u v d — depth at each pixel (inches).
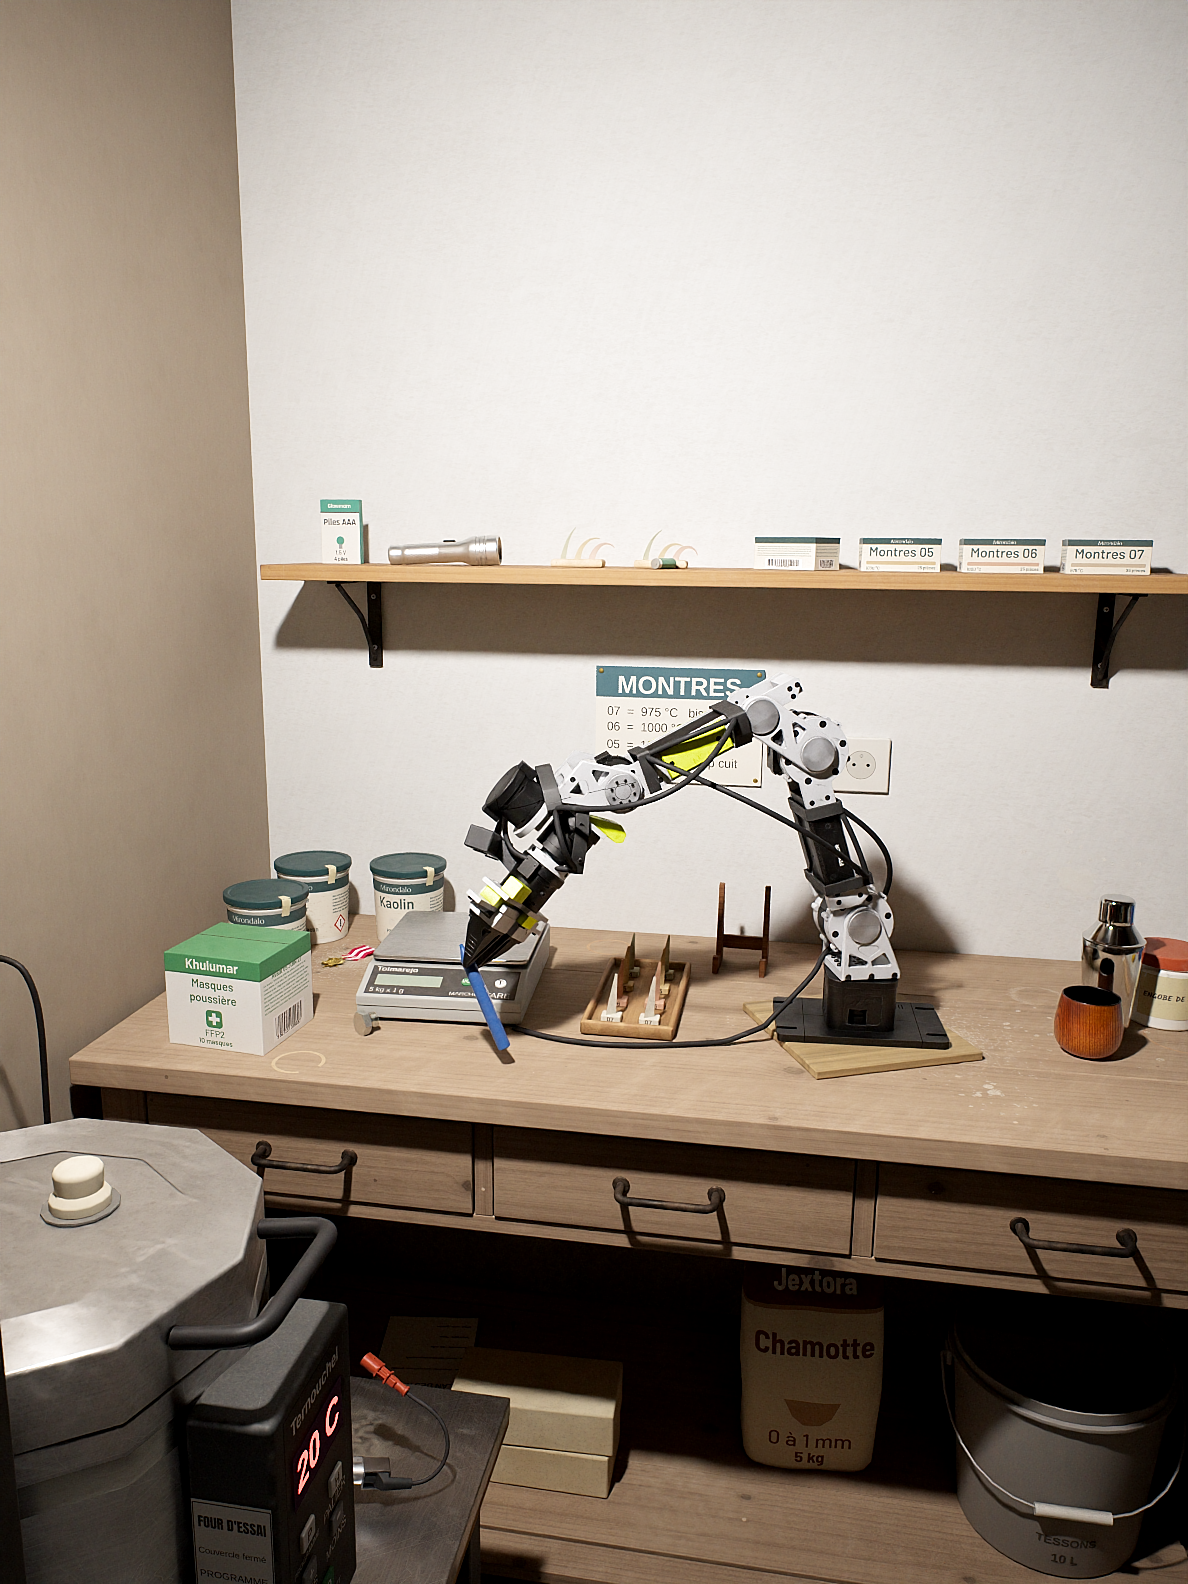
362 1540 46.18
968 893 72.49
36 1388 30.96
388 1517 47.27
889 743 71.21
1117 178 63.57
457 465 72.81
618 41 66.53
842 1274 65.51
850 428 68.41
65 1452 31.62
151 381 63.24
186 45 65.18
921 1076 56.09
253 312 73.16
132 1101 58.44
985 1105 53.24
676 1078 55.64
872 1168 52.52
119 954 62.69
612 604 72.82
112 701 61.00
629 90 66.93
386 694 76.53
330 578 67.34
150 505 63.69
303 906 67.86
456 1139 55.70
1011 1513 60.05
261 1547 33.99
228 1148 58.00
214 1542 34.25
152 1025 61.13
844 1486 65.43
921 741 71.19
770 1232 53.82
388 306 71.65
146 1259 35.49
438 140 69.26
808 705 71.94
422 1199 56.65
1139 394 65.43
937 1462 67.20
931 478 68.18
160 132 63.02
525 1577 60.12
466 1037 60.02
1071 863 71.06
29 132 52.63
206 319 68.66
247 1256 36.49
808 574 62.69
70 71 55.29
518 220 69.36
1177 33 61.79
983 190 64.80
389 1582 44.33
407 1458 50.32
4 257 51.38
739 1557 60.78
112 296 59.39
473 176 69.31
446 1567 45.00
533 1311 80.29
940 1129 51.02
